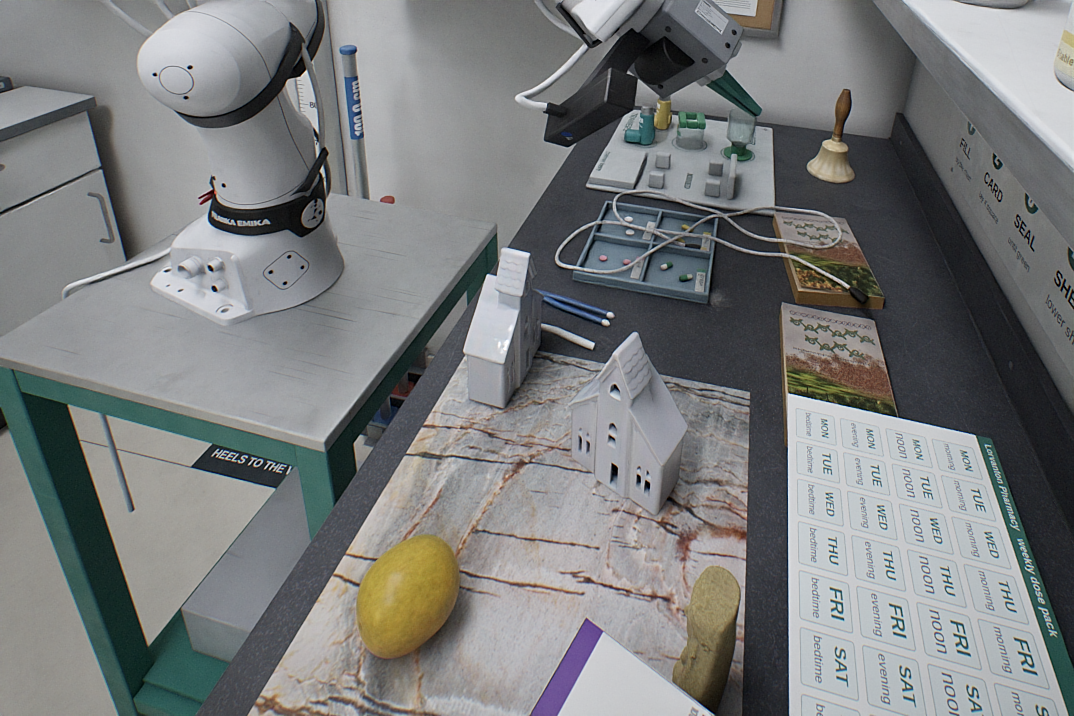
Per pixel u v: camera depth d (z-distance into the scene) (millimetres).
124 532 1249
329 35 1371
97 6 1464
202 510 1300
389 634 374
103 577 799
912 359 670
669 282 758
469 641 406
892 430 524
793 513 452
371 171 1478
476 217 1467
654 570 454
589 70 1291
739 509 501
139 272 792
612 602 433
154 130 1558
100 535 787
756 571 459
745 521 492
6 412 690
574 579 445
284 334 711
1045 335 605
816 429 520
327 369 669
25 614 1111
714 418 581
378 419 1504
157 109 1534
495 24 1295
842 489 472
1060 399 558
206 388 636
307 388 645
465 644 404
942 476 487
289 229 735
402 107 1404
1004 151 217
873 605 398
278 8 690
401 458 524
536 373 616
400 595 382
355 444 1463
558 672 328
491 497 496
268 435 605
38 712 991
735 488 517
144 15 1448
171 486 1342
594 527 480
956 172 877
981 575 420
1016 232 680
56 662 1051
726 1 1177
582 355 644
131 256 1724
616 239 822
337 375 663
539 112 1345
